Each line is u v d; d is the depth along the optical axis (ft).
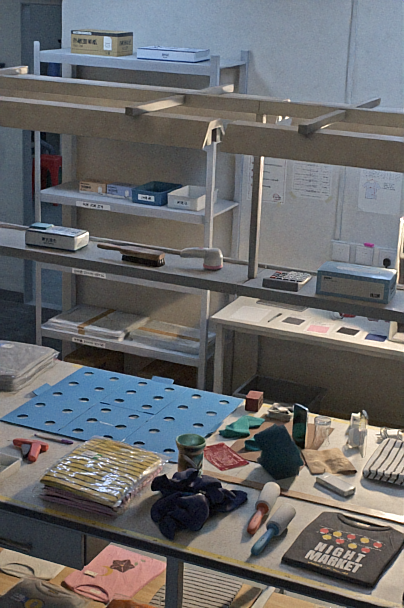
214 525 10.318
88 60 17.232
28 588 12.477
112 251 11.571
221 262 11.021
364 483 11.271
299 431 11.978
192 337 18.389
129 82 18.492
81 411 12.700
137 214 17.594
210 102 10.455
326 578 9.504
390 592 9.331
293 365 18.600
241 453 11.813
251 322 16.648
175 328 18.825
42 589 12.468
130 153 18.843
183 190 18.013
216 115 11.248
